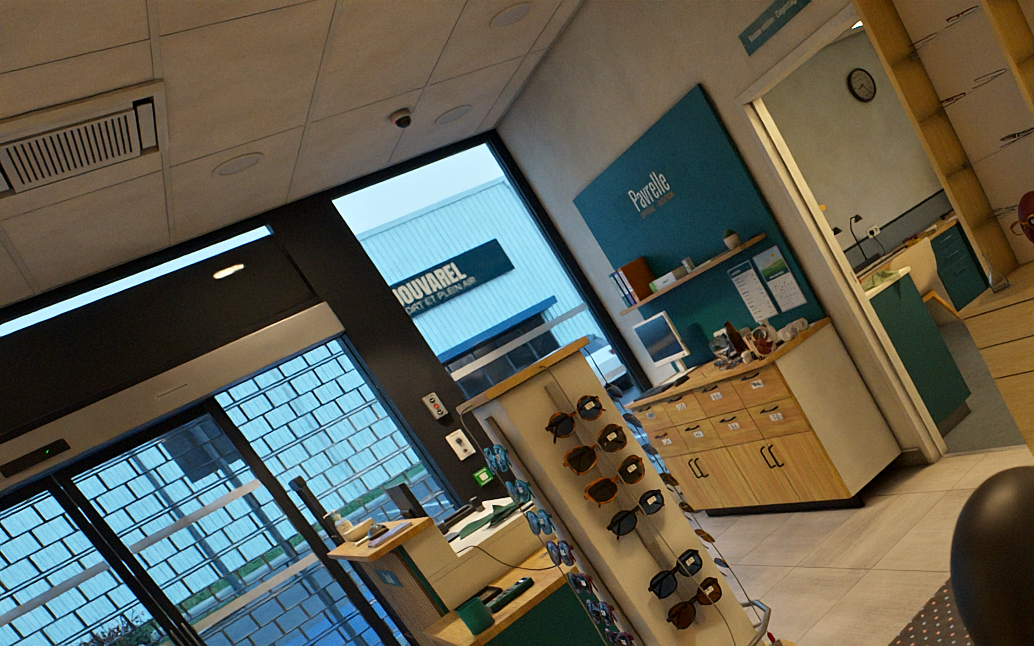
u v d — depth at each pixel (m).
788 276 4.393
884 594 3.386
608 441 1.832
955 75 3.131
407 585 3.569
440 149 5.492
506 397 1.759
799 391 4.225
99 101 2.846
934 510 3.890
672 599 1.922
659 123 4.446
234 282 4.816
